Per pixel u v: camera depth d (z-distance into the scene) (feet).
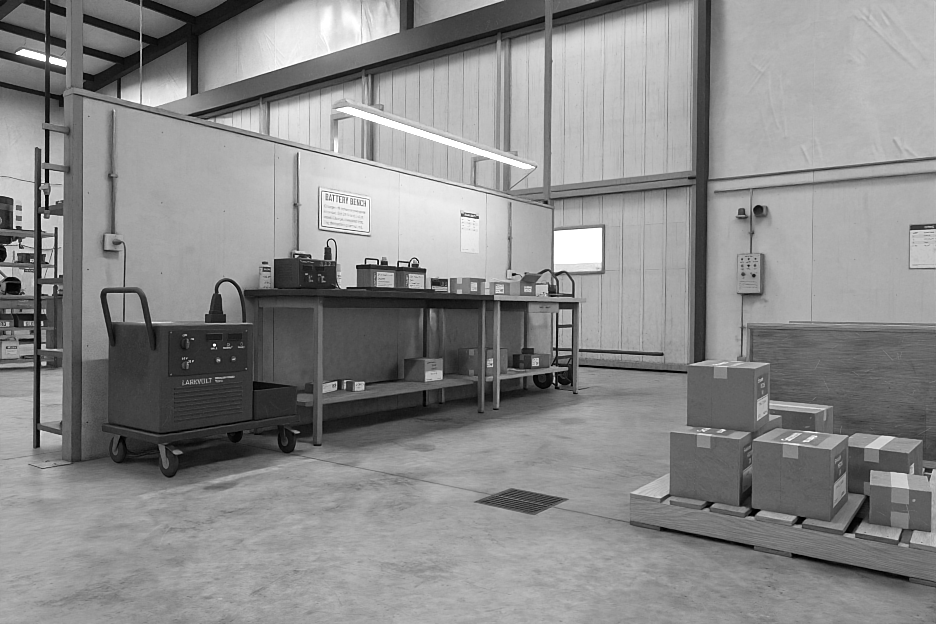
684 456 8.484
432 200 19.428
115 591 6.530
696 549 7.823
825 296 26.254
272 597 6.429
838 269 25.994
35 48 53.032
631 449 13.362
